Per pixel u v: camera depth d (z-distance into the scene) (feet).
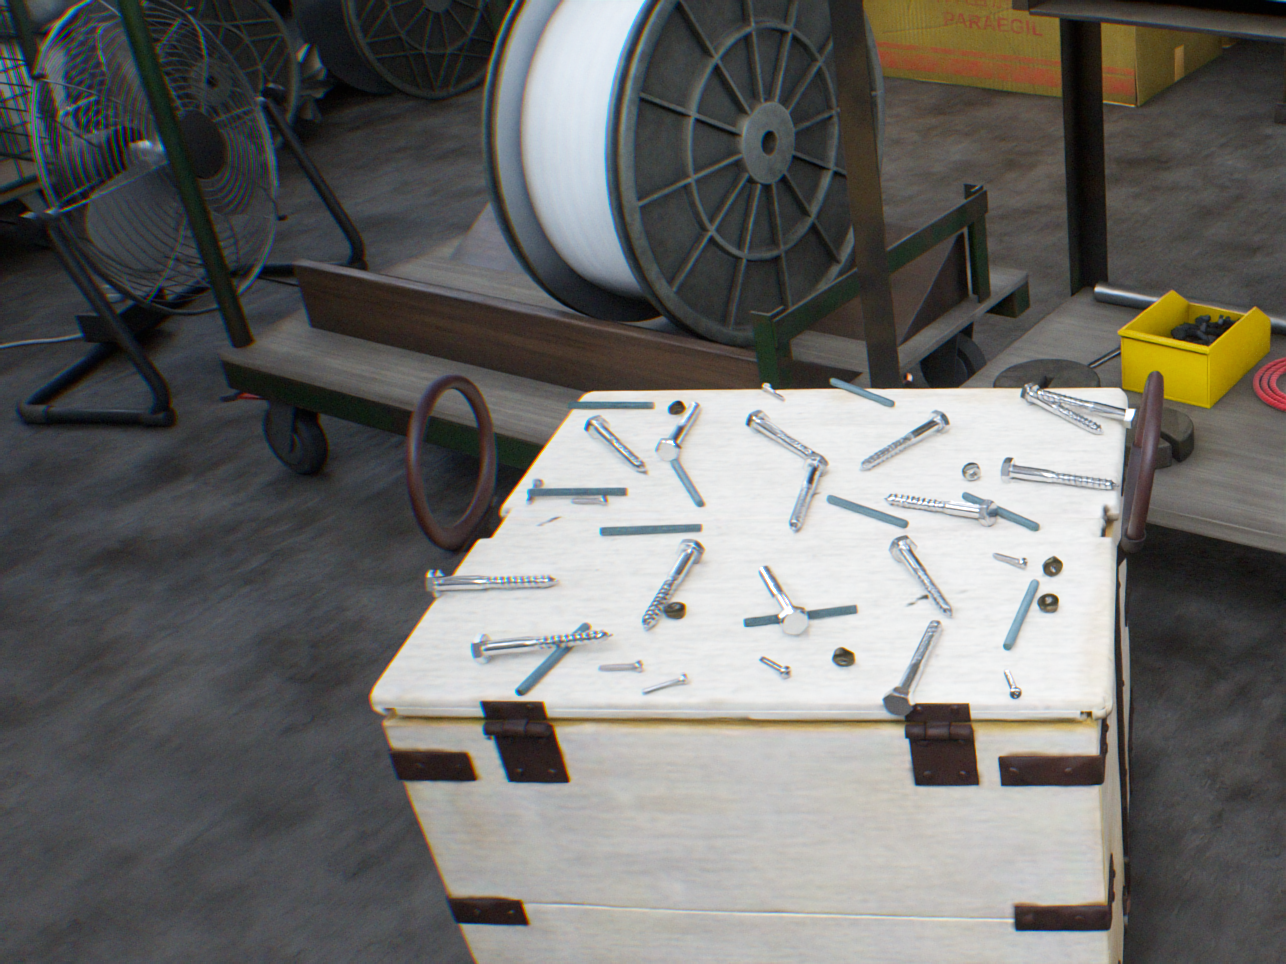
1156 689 4.921
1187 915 4.067
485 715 2.829
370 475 5.983
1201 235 8.443
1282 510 4.530
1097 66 5.494
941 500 3.433
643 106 4.707
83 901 3.877
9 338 7.124
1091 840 3.080
